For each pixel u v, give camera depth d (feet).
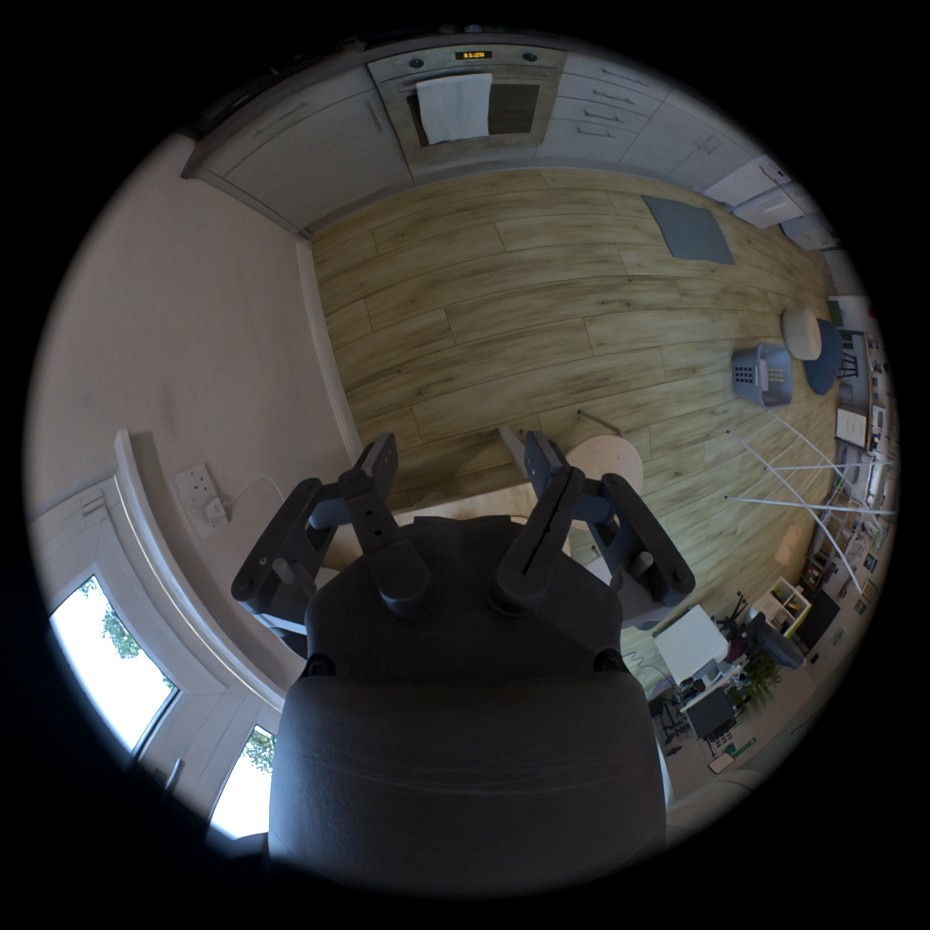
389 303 3.279
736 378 3.012
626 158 1.499
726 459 3.526
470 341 3.395
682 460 3.632
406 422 3.781
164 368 0.918
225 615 1.086
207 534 1.124
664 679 6.089
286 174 1.223
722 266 2.338
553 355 3.368
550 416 3.622
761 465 3.444
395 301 3.268
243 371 1.791
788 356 1.924
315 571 0.269
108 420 0.466
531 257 2.946
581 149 1.572
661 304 2.913
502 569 0.174
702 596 4.601
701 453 3.557
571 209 2.576
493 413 3.668
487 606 0.176
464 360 3.479
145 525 0.619
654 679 6.025
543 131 1.257
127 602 0.431
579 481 0.301
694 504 3.851
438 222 2.837
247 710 0.901
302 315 2.843
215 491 1.354
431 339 3.416
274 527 0.233
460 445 3.831
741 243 1.895
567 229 2.721
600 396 3.476
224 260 1.325
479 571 0.204
